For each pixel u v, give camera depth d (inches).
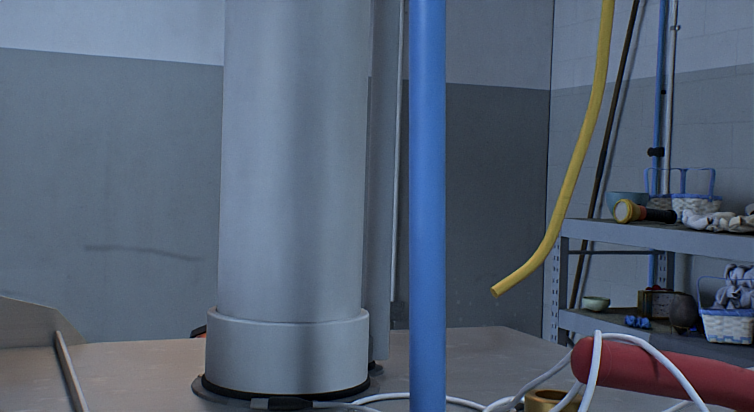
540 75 212.97
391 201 31.16
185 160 182.57
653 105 180.70
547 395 24.55
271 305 26.44
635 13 182.68
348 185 27.23
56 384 28.22
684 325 135.13
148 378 29.23
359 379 27.63
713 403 21.74
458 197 205.91
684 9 173.52
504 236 210.70
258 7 26.47
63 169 174.08
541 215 214.26
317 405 25.49
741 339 128.81
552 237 34.29
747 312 128.16
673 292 151.26
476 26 206.27
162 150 180.83
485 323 209.49
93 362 31.40
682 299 135.31
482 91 207.38
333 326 26.62
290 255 26.38
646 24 183.40
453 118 204.83
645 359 20.46
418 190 22.12
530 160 212.68
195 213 183.65
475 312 208.43
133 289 179.58
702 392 21.21
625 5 189.57
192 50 182.46
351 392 27.09
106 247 177.43
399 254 200.84
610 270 191.94
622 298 188.13
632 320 142.01
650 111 181.46
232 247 27.06
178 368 30.76
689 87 171.64
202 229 184.28
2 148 170.07
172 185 181.76
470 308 207.91
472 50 206.09
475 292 208.28
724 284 162.57
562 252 159.10
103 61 176.20
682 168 172.77
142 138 179.32
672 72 175.02
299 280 26.45
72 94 174.28
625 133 188.36
